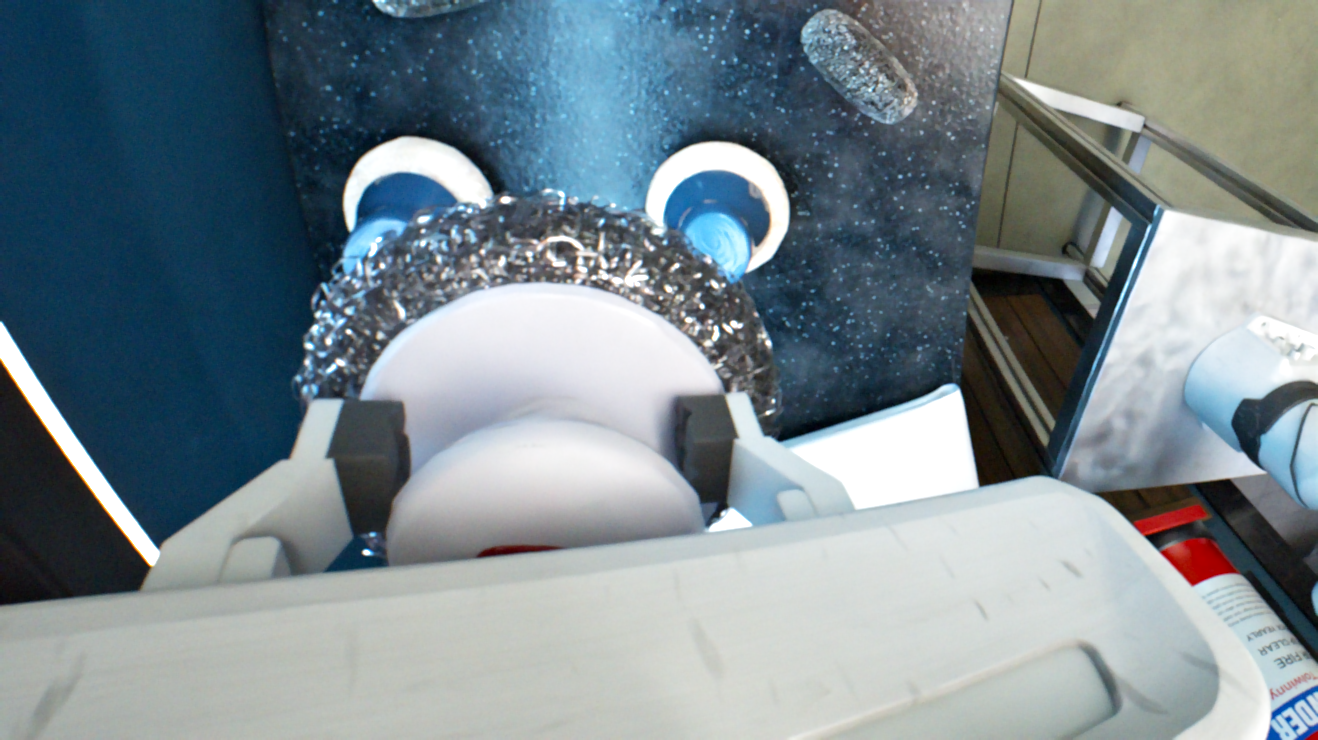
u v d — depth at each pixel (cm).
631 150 32.2
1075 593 10.8
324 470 5.4
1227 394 80.5
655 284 11.2
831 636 7.8
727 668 6.5
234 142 16.1
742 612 7.4
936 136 43.6
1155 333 78.1
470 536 6.7
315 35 18.9
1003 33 43.0
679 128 33.5
